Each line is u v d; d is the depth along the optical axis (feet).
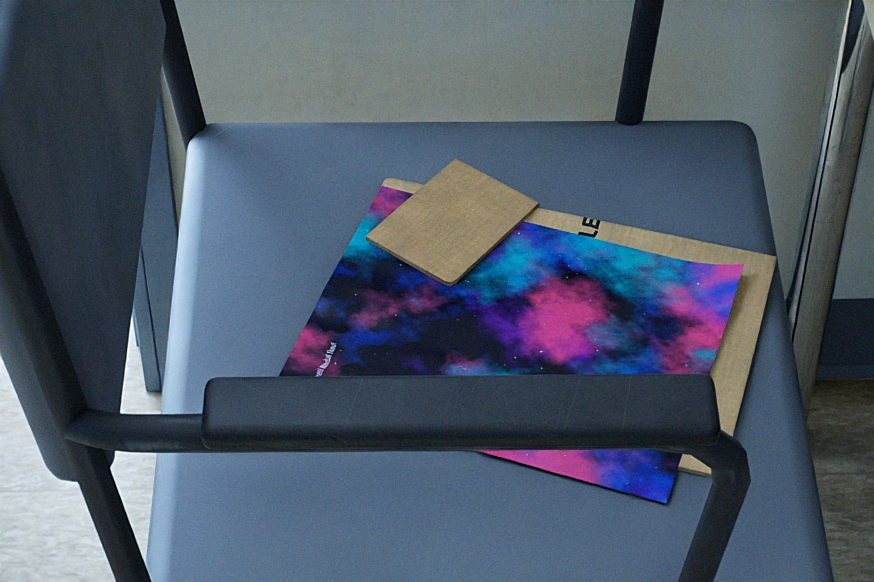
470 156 5.215
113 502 3.994
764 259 4.954
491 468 4.534
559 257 4.954
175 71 5.129
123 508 4.039
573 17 5.643
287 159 5.204
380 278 4.896
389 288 4.873
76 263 3.885
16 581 6.152
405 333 4.782
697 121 5.322
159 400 6.634
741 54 5.757
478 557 4.371
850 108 5.431
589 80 5.809
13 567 6.187
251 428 3.654
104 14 4.305
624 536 4.410
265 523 4.429
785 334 4.828
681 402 3.697
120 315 4.203
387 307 4.832
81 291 3.904
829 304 6.015
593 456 4.542
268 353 4.760
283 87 5.793
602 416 3.674
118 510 4.020
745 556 4.376
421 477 4.516
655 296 4.867
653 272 4.921
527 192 5.127
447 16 5.627
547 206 5.094
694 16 5.654
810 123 5.953
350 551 4.380
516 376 3.740
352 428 3.656
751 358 4.739
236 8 5.585
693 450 3.756
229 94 5.805
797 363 6.165
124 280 4.267
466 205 5.055
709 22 5.670
